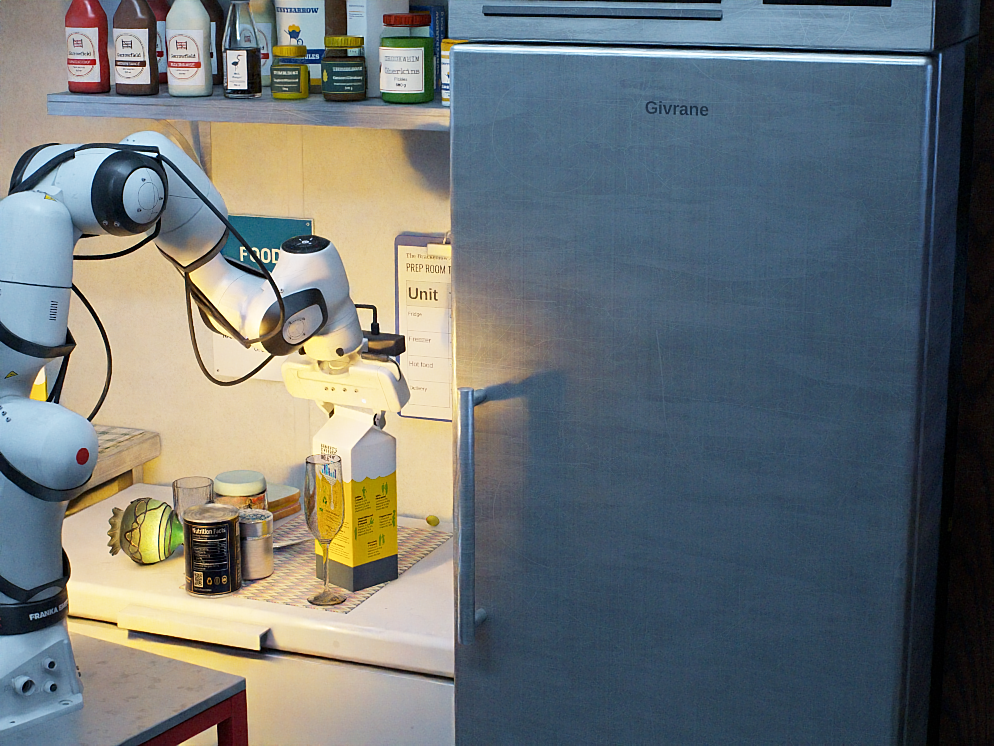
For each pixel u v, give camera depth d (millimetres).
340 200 3265
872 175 2176
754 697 2377
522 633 2484
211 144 3337
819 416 2264
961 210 2417
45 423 2222
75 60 3084
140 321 3478
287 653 2754
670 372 2325
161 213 2326
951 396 2476
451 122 2366
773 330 2263
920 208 2165
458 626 2456
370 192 3239
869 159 2174
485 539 2475
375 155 3220
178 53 3005
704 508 2347
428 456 3308
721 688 2392
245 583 2849
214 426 3466
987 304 2390
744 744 2397
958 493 2457
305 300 2626
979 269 2384
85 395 3562
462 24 2334
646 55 2249
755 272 2256
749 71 2205
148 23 3024
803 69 2180
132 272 3461
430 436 3298
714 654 2385
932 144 2167
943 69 2195
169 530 2905
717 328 2289
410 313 3236
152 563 2943
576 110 2297
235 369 3410
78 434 2232
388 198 3229
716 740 2410
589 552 2421
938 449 2411
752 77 2205
